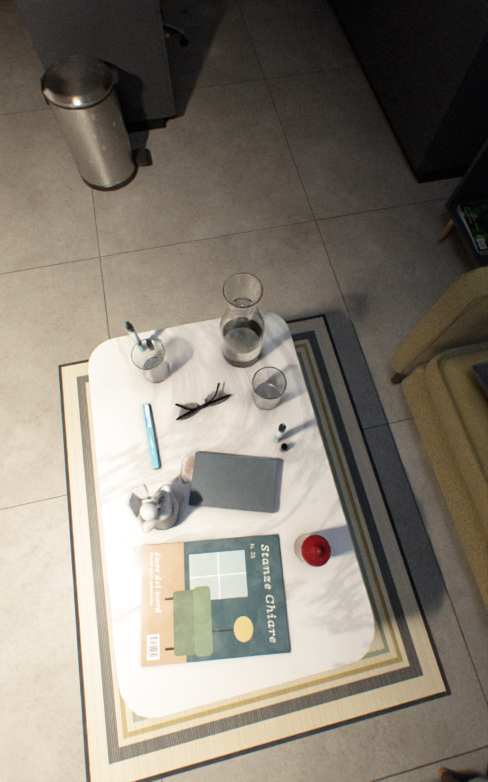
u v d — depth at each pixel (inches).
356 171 66.67
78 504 47.40
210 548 30.48
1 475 48.62
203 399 34.83
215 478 31.69
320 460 33.13
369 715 40.67
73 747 39.59
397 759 39.64
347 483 48.72
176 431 33.80
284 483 32.44
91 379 35.32
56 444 50.04
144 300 57.45
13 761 39.14
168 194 64.36
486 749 40.02
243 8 81.72
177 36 78.28
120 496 31.90
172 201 63.87
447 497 41.80
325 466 32.96
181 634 28.48
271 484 31.58
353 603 29.50
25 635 42.84
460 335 36.93
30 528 46.58
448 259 60.73
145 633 28.47
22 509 47.30
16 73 73.86
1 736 39.81
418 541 46.71
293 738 39.93
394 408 52.34
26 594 44.20
